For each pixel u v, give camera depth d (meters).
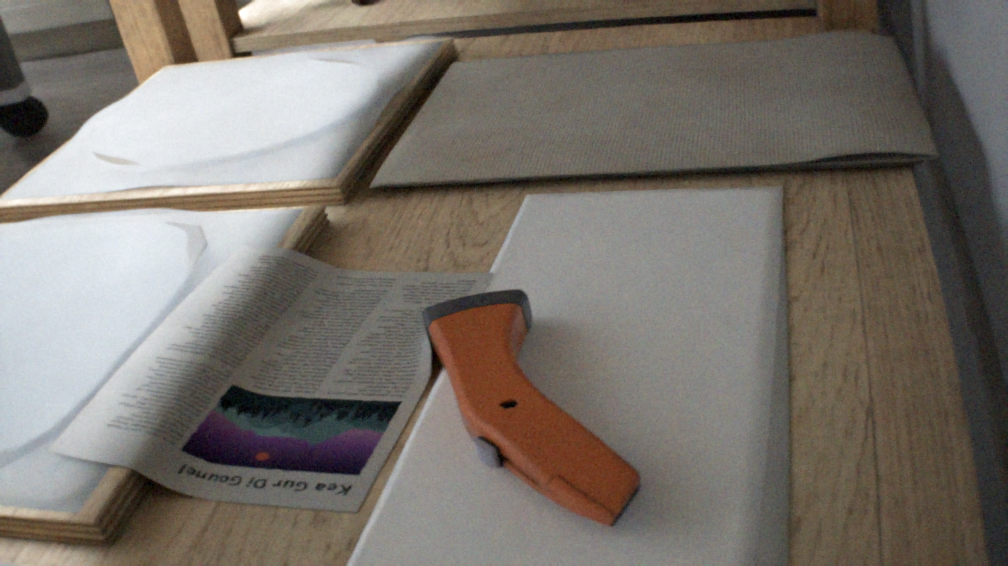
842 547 0.409
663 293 0.589
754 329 0.547
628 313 0.577
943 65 0.842
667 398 0.509
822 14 0.922
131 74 1.780
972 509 0.413
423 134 0.808
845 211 0.641
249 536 0.465
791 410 0.489
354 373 0.566
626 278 0.608
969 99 0.725
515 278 0.626
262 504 0.483
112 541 0.472
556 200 0.704
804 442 0.468
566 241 0.655
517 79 0.884
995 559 0.565
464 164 0.752
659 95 0.817
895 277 0.571
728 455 0.466
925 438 0.456
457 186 0.748
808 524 0.423
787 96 0.780
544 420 0.471
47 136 1.570
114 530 0.473
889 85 0.765
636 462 0.472
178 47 1.068
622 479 0.438
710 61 0.861
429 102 0.866
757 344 0.535
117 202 0.780
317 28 1.150
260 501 0.485
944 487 0.427
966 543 0.397
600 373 0.534
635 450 0.479
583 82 0.861
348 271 0.661
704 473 0.459
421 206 0.728
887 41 0.852
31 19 1.909
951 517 0.412
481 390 0.497
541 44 0.990
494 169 0.740
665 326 0.561
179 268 0.648
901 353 0.512
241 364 0.574
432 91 0.920
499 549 0.436
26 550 0.473
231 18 1.173
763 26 0.956
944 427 0.460
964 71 0.734
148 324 0.594
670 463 0.468
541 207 0.699
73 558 0.465
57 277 0.663
